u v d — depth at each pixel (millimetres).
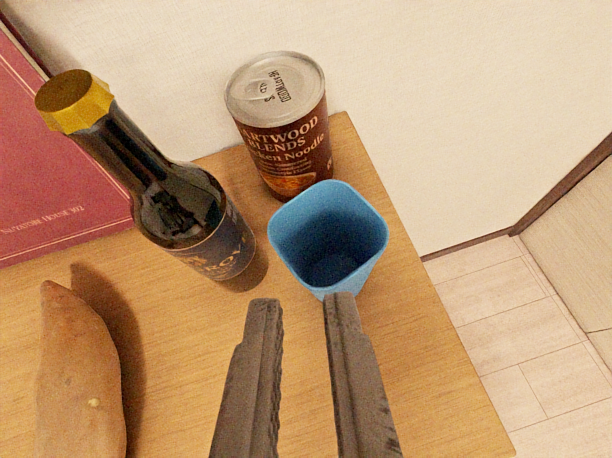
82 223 304
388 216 295
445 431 218
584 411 850
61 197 278
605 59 438
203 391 250
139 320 282
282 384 245
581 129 598
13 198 268
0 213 275
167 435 239
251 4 250
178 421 243
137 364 266
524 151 607
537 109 496
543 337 939
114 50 249
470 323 982
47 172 259
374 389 75
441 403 226
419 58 343
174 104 305
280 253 183
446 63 361
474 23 325
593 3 348
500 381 905
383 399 73
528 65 403
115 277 304
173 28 248
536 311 972
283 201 311
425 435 219
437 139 487
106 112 116
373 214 190
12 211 277
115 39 243
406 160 512
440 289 1038
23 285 314
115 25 235
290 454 224
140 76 273
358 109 383
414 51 334
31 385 269
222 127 346
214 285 288
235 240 210
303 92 220
